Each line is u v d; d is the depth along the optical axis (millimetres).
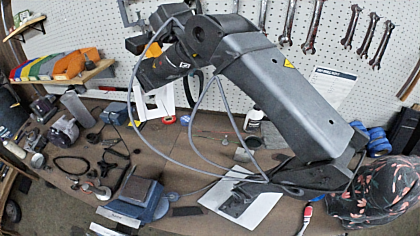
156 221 412
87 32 483
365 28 313
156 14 205
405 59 323
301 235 339
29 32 445
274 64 146
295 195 181
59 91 858
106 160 587
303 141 140
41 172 475
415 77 334
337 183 116
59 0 326
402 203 195
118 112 597
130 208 335
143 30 437
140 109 396
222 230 397
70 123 597
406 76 374
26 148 497
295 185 169
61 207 962
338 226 351
